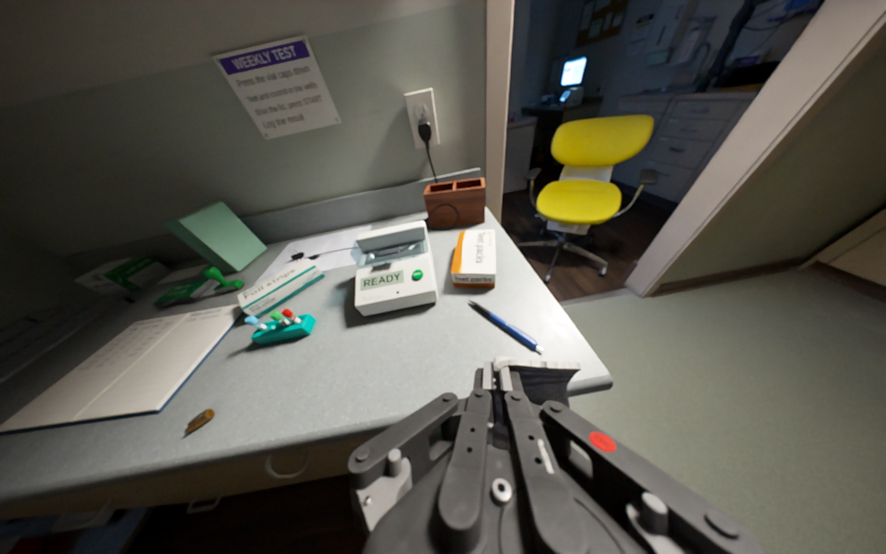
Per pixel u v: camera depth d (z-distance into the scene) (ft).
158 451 0.833
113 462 0.830
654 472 0.211
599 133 4.031
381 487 0.241
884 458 2.215
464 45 1.443
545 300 1.075
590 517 0.182
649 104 6.028
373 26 1.332
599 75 9.124
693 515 0.175
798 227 3.303
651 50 6.750
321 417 0.828
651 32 6.655
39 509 1.459
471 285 1.222
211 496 2.386
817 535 1.950
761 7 4.801
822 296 3.589
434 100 1.628
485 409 0.323
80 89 1.356
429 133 1.643
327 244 1.992
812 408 2.586
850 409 2.526
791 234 3.406
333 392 0.896
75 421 0.985
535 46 11.331
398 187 1.997
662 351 3.356
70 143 1.529
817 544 1.917
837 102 2.038
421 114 1.664
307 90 1.489
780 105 2.139
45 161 1.580
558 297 4.505
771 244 3.526
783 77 2.090
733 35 4.271
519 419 0.278
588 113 9.489
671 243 3.393
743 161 2.460
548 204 4.318
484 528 0.178
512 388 0.395
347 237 2.035
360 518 0.240
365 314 1.157
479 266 1.178
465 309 1.118
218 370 1.086
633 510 0.200
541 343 0.906
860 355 2.899
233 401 0.941
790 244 3.598
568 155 4.341
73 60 1.273
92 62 1.287
